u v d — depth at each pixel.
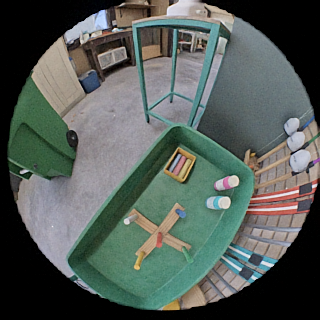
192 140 0.420
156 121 0.841
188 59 1.826
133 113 0.884
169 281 0.213
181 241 0.299
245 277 0.085
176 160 0.430
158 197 0.391
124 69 1.461
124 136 0.775
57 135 0.481
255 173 0.471
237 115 0.471
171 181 0.419
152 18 0.150
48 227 0.376
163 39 1.447
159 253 0.287
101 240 0.292
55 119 0.451
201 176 0.428
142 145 0.742
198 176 0.428
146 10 0.694
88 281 0.110
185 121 0.848
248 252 0.170
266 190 0.353
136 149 0.727
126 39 1.165
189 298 0.120
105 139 0.764
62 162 0.538
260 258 0.106
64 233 0.403
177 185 0.412
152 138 0.768
